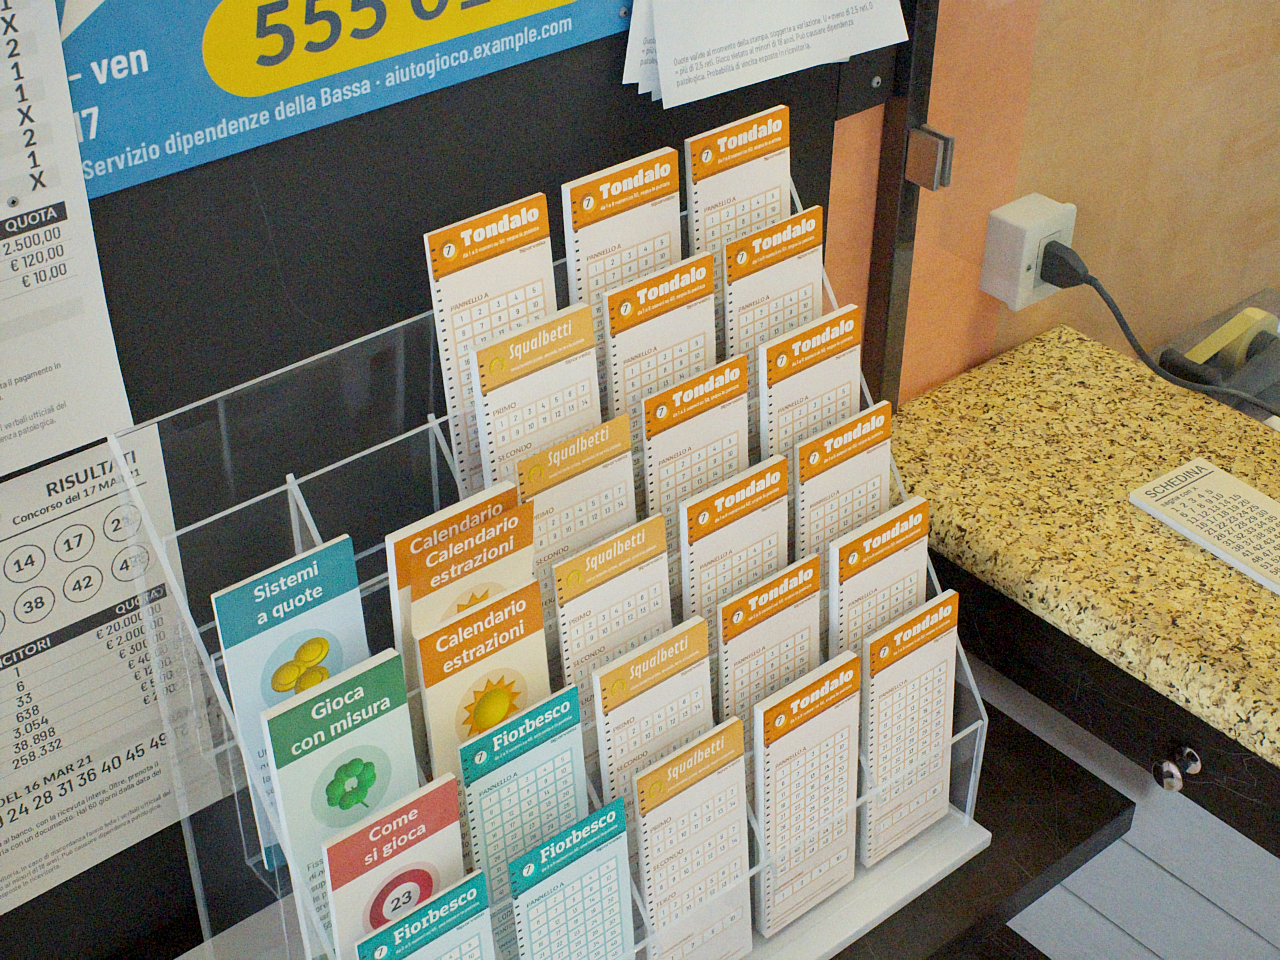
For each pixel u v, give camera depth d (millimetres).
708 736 1116
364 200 1091
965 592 1466
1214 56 1656
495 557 1029
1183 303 1825
